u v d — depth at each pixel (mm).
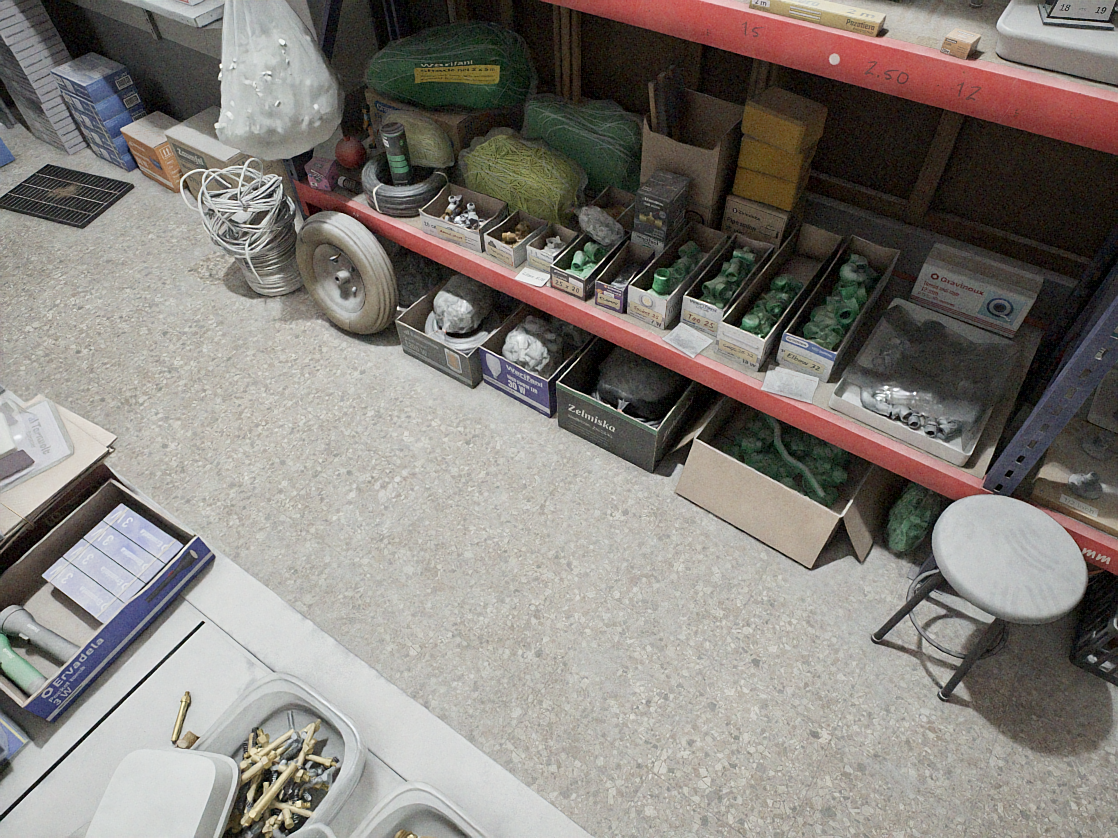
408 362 2452
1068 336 1828
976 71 1084
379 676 980
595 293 1955
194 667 1001
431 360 2403
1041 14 1073
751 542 1998
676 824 1581
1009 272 1823
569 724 1716
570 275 1960
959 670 1638
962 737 1674
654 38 2268
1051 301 2034
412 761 913
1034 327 1886
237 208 2360
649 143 1986
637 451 2112
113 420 2331
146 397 2387
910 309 1904
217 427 2301
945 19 1180
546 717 1727
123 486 1104
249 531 2064
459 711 1741
